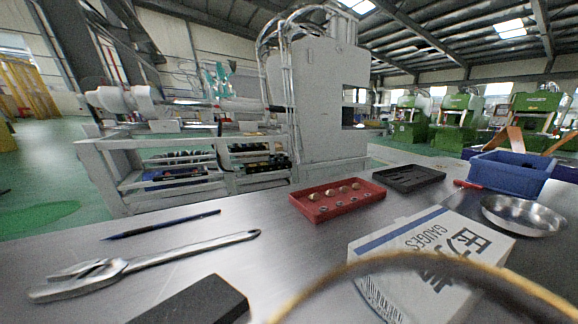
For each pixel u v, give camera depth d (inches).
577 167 39.36
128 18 244.00
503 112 146.38
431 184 23.60
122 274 8.93
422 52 550.79
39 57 368.43
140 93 43.20
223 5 422.48
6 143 103.91
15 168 82.65
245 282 9.07
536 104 131.87
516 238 13.74
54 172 80.93
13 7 338.08
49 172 80.62
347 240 12.44
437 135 195.60
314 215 13.55
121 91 46.08
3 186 66.53
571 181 37.87
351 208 15.91
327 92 68.70
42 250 10.20
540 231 12.95
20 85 217.96
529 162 28.25
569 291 9.64
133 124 54.04
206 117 241.17
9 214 51.39
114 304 7.76
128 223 12.82
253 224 13.53
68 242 10.86
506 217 15.92
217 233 12.36
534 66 484.85
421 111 218.54
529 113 138.42
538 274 10.60
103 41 406.99
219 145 52.35
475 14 348.96
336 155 81.04
